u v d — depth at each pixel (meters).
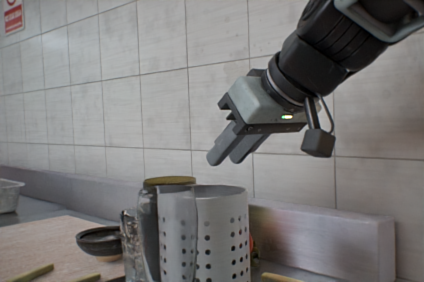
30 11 1.333
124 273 0.652
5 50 1.487
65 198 1.140
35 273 0.644
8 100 1.498
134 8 0.969
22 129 1.434
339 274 0.599
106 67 1.063
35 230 0.930
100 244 0.677
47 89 1.289
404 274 0.592
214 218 0.481
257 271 0.642
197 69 0.844
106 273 0.655
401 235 0.591
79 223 0.977
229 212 0.487
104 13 1.053
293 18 0.686
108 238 0.758
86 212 1.069
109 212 0.996
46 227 0.952
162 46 0.911
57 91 1.247
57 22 1.219
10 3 1.423
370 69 0.605
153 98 0.944
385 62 0.590
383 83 0.594
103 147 1.098
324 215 0.610
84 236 0.738
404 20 0.417
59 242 0.831
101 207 1.019
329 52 0.467
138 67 0.974
